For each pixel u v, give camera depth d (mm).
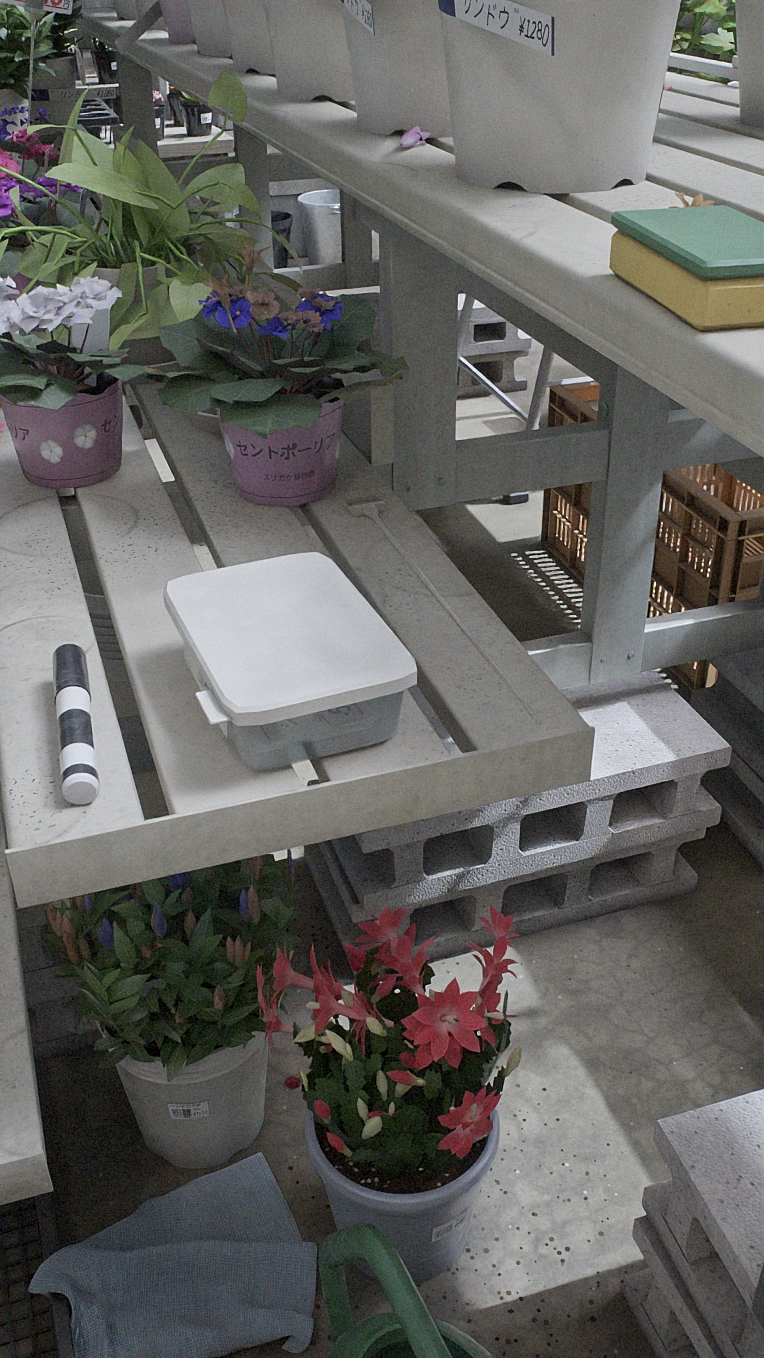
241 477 931
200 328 918
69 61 2316
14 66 1867
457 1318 933
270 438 894
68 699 674
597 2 744
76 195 1479
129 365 922
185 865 636
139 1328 926
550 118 787
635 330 593
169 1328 908
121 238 1216
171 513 928
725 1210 789
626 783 1200
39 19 1850
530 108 786
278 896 1014
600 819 1215
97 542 888
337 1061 892
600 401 1122
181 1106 990
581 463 1122
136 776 1527
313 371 877
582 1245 983
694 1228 830
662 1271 865
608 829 1226
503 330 2602
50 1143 1074
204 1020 941
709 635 1280
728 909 1310
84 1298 910
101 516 925
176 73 1595
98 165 1111
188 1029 946
